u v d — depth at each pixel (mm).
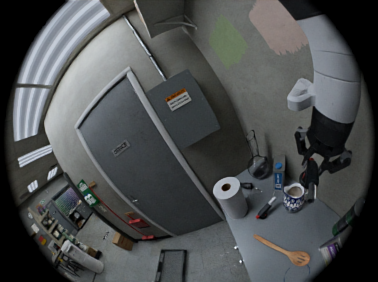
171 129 662
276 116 361
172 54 601
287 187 279
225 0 126
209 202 968
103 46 479
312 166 104
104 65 549
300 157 287
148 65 609
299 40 75
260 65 281
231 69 472
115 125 708
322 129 58
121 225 1071
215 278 400
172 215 1009
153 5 207
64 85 494
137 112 701
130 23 430
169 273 566
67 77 476
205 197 942
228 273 411
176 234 1159
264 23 122
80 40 304
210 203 973
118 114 688
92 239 1304
